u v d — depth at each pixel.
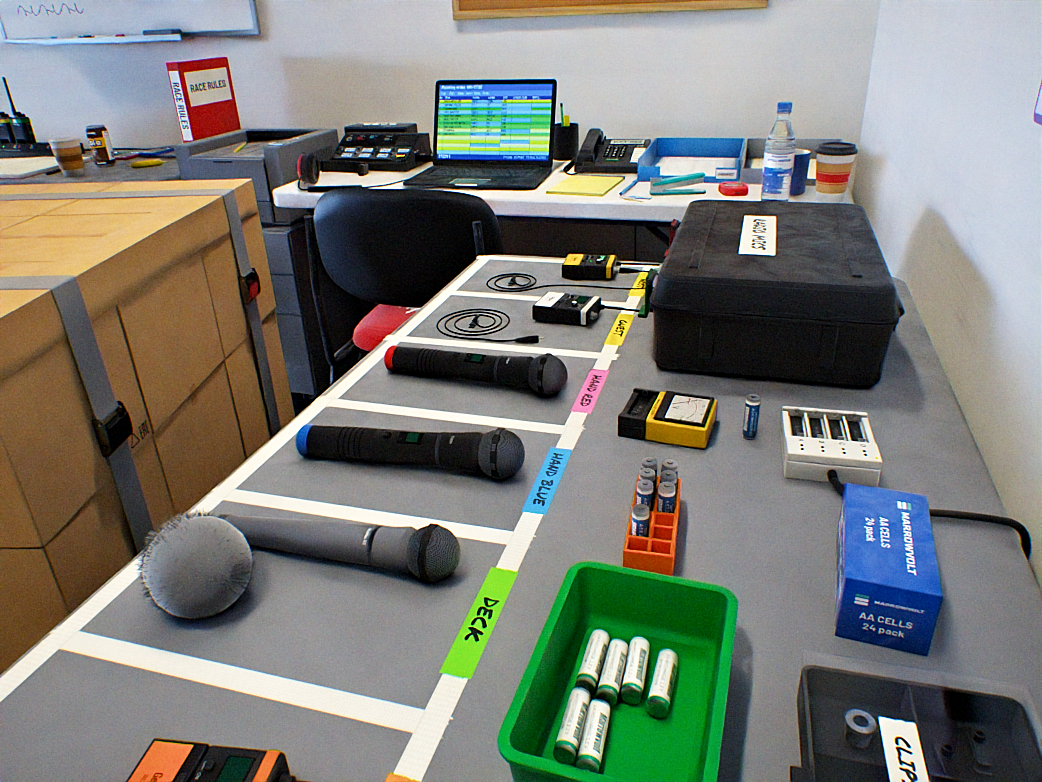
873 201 1.799
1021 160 0.796
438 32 2.388
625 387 0.939
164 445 1.137
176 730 0.510
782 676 0.531
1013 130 0.831
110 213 1.237
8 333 0.819
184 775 0.448
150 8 2.627
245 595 0.627
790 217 1.131
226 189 1.359
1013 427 0.743
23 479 0.841
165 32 2.578
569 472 0.773
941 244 1.103
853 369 0.891
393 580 0.637
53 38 2.718
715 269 0.928
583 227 2.520
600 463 0.786
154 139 2.867
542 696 0.496
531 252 2.613
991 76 0.934
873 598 0.537
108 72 2.802
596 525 0.693
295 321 2.350
